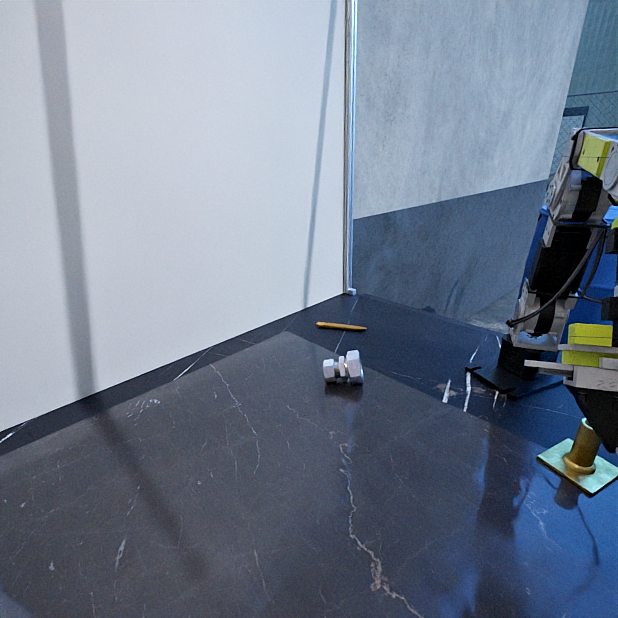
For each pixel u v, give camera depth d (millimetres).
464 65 1781
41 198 607
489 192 2375
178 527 480
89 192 652
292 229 1011
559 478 535
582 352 360
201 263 846
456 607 389
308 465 569
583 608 385
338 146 1045
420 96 1620
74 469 573
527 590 402
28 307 636
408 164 1703
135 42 637
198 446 612
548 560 430
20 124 563
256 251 946
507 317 2742
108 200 677
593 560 429
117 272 723
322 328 1007
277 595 403
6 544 464
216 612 390
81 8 575
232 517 491
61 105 591
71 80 591
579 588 402
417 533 464
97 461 587
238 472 560
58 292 662
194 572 428
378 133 1505
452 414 668
